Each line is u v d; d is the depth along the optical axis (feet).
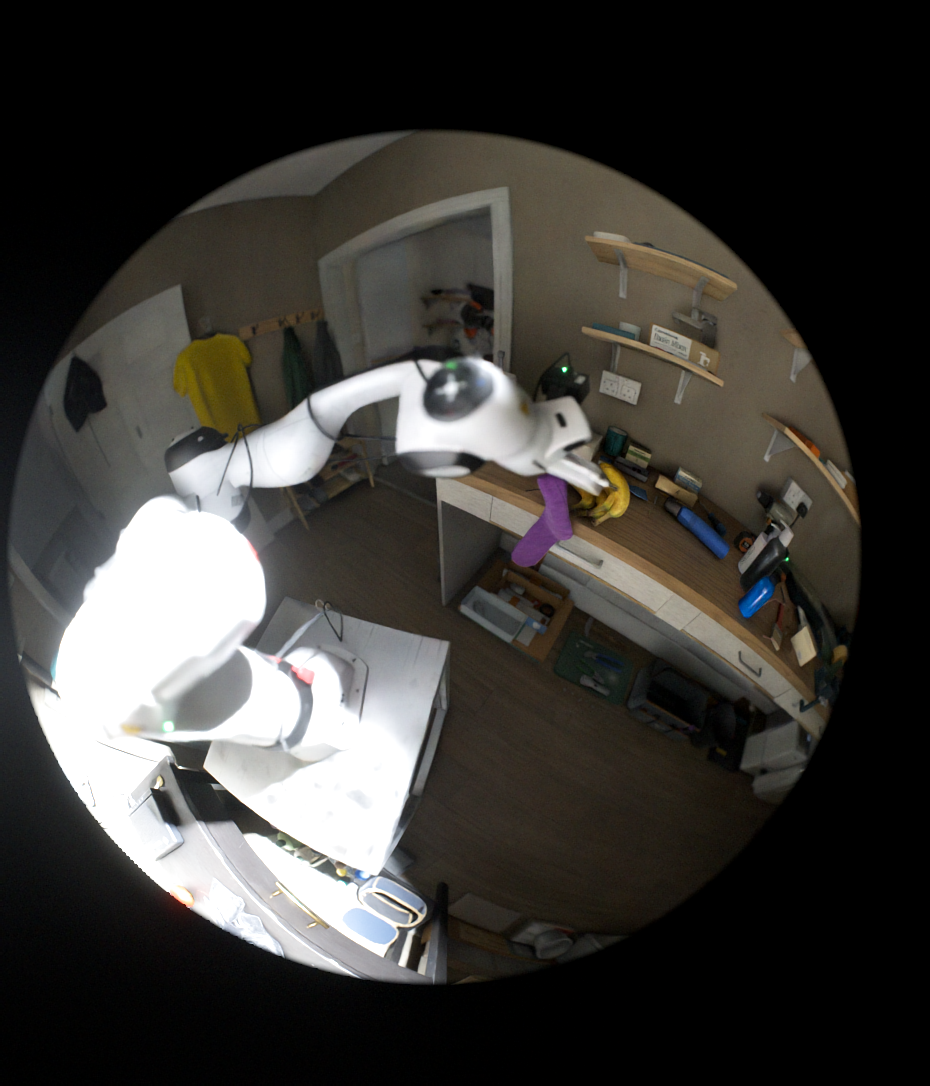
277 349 3.793
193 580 0.357
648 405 2.022
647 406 2.039
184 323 1.763
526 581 4.231
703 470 1.898
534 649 3.684
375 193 1.194
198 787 0.818
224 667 0.631
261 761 0.976
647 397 1.971
